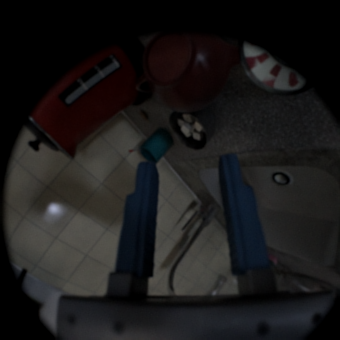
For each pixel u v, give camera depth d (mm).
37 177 355
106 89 227
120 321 53
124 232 82
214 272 810
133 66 233
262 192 639
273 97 183
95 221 456
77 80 194
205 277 777
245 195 83
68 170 394
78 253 442
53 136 212
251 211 79
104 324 53
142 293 78
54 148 246
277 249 579
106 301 57
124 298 65
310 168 406
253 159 296
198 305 53
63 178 390
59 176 384
